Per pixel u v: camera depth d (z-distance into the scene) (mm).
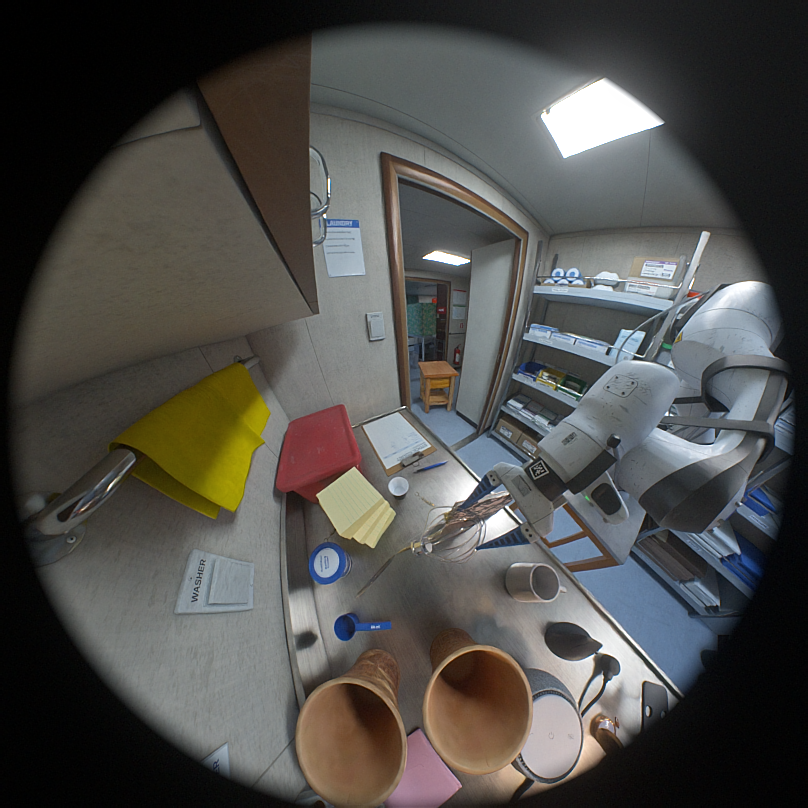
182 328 73
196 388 129
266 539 231
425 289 4019
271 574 191
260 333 411
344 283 459
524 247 641
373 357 688
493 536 322
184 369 154
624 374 87
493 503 287
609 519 75
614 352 520
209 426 143
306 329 489
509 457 1524
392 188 294
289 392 579
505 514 362
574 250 577
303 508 418
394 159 225
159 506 77
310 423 520
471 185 349
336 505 249
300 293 131
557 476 133
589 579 505
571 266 656
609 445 87
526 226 557
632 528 226
